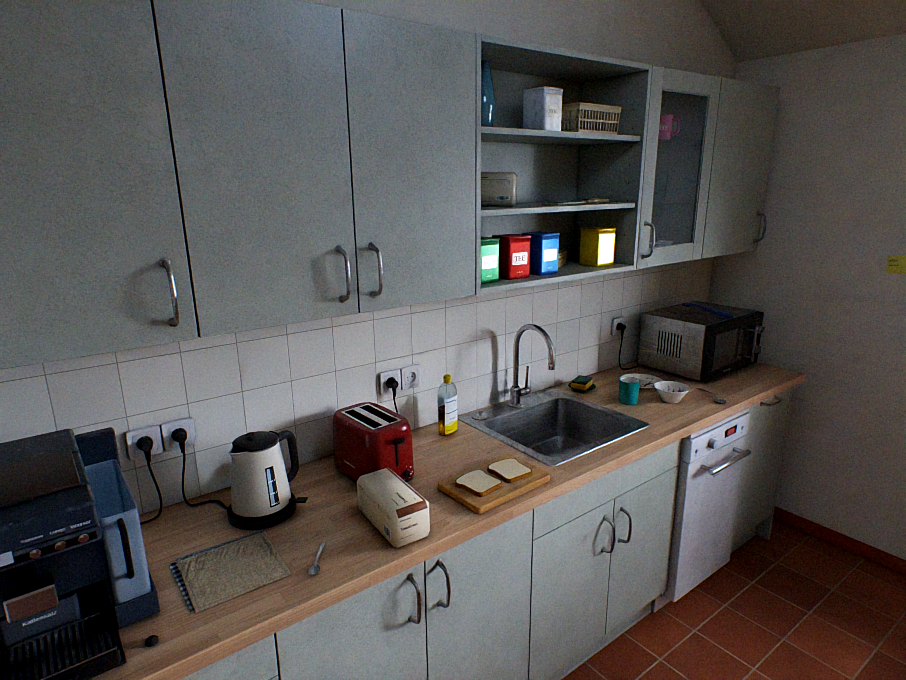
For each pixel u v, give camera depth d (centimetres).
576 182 235.7
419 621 149.2
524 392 234.7
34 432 141.7
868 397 272.1
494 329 228.2
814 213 276.6
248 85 124.5
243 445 152.3
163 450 160.9
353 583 133.6
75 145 108.6
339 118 138.3
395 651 152.0
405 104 148.1
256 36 123.5
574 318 256.6
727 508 252.1
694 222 241.5
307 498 160.6
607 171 223.5
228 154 124.9
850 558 284.2
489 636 174.8
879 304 262.3
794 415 299.8
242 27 121.5
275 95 128.3
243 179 127.8
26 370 138.1
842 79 259.2
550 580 188.2
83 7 105.3
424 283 163.4
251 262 132.6
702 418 221.6
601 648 229.8
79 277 113.2
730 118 240.4
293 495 165.3
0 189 103.5
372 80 141.4
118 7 108.3
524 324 238.0
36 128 104.7
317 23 130.6
